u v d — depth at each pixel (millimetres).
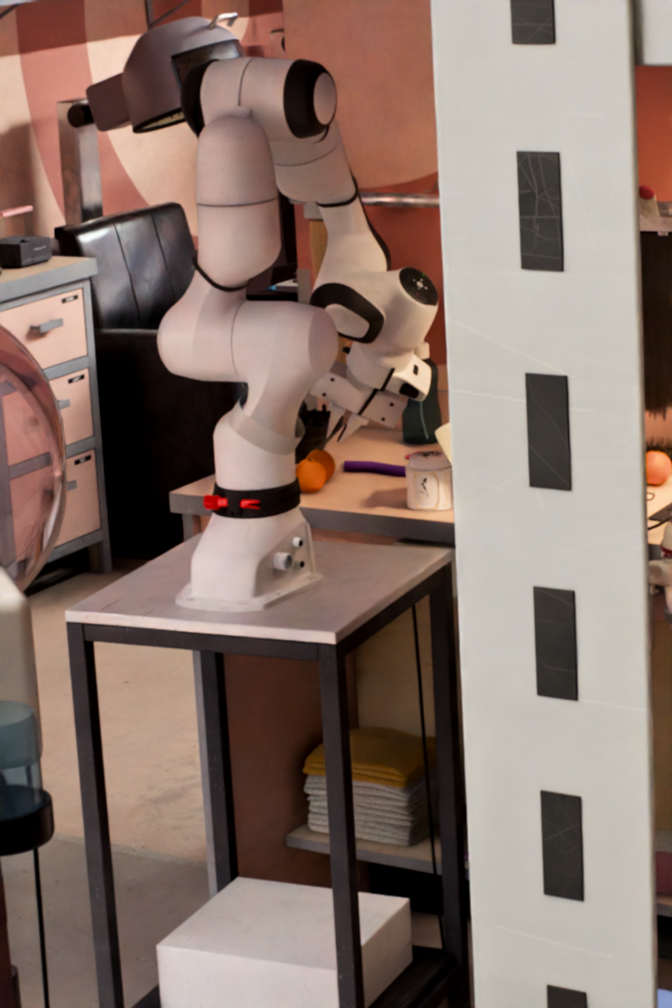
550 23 430
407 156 4222
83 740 3572
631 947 466
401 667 4444
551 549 455
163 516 6795
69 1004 4268
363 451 4209
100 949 3651
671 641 4148
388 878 4594
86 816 3602
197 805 5127
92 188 7081
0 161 6994
